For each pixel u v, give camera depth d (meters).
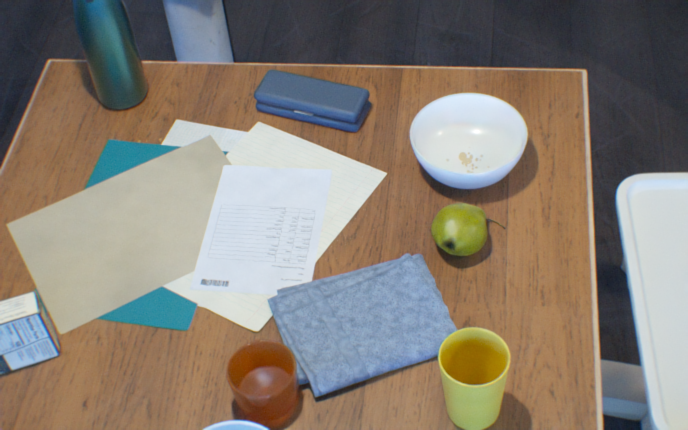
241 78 1.627
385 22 2.858
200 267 1.389
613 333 2.170
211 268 1.387
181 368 1.293
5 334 1.257
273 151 1.519
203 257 1.399
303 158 1.506
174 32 2.106
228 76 1.632
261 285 1.363
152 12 2.955
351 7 2.909
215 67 1.647
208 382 1.277
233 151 1.524
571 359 1.263
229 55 2.179
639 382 2.026
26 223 1.463
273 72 1.574
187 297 1.359
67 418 1.259
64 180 1.512
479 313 1.315
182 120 1.575
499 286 1.339
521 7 2.859
